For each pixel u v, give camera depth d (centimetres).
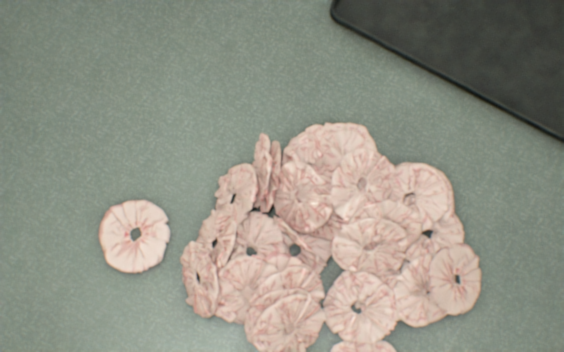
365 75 199.6
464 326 187.4
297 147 186.4
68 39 201.2
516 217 192.6
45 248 190.8
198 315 187.7
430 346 186.5
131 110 197.6
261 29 201.9
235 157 195.3
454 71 199.3
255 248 188.7
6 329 187.0
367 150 180.6
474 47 200.5
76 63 200.0
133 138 196.2
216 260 181.2
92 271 189.7
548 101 197.8
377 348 185.6
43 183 193.9
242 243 187.1
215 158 195.3
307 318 181.4
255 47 201.0
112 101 198.0
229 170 191.2
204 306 182.4
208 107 197.8
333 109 197.8
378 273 186.4
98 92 198.5
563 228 192.1
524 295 188.9
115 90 198.6
